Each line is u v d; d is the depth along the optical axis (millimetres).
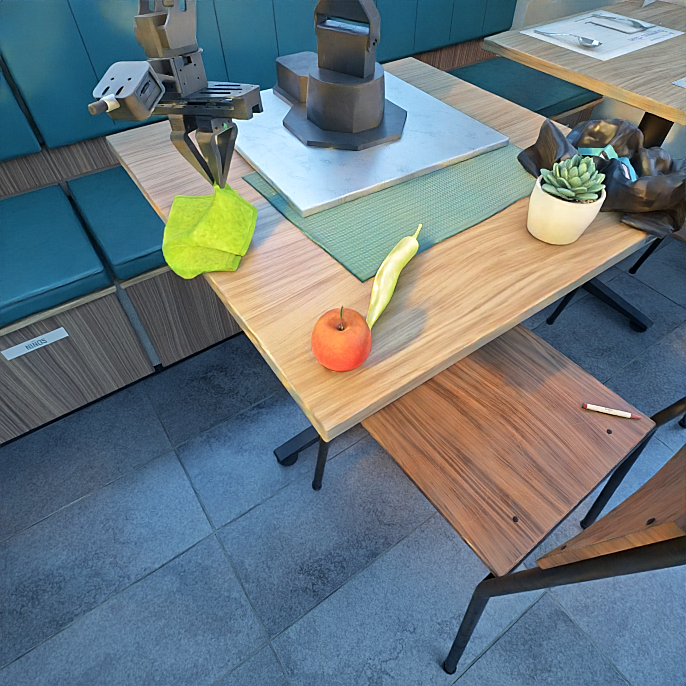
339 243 589
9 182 1255
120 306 1094
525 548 632
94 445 1222
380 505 1118
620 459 720
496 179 694
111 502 1122
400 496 1133
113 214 1119
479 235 605
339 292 533
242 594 990
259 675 898
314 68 731
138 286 1088
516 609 973
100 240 1055
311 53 857
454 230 607
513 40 1123
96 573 1017
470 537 641
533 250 585
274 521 1092
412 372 457
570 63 1021
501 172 708
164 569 1023
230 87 477
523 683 890
